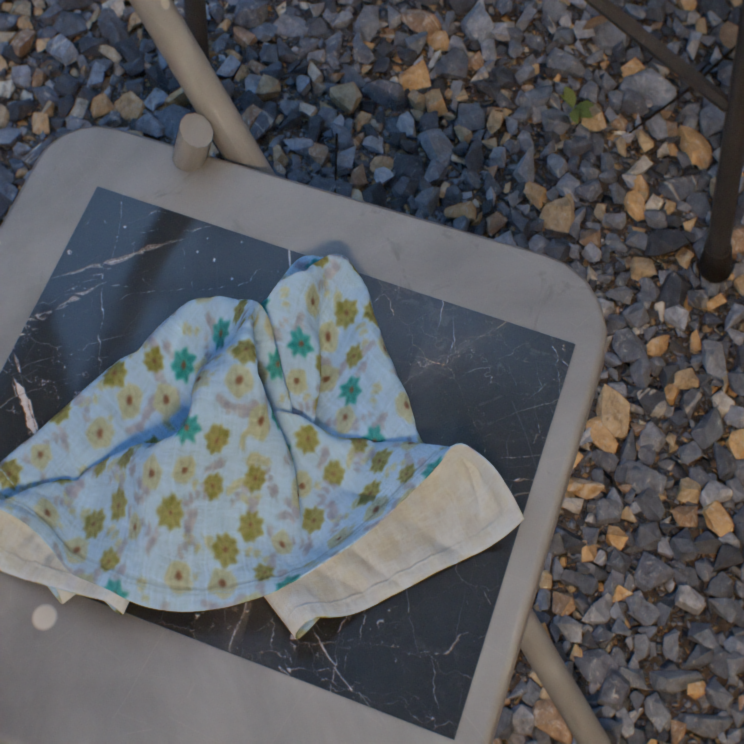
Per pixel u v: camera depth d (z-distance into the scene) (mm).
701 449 1661
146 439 1062
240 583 1002
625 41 1950
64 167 1189
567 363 1098
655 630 1559
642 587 1586
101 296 1129
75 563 1014
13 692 982
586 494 1636
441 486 1042
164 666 989
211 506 1009
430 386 1090
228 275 1138
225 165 1189
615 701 1516
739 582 1589
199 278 1137
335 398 1079
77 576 1009
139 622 1004
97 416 1063
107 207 1169
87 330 1115
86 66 1939
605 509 1621
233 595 999
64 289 1132
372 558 1022
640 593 1582
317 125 1879
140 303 1126
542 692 1526
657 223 1807
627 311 1751
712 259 1744
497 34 1955
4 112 1898
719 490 1625
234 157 1198
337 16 1971
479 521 1031
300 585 1004
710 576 1591
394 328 1114
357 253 1148
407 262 1143
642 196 1833
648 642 1550
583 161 1854
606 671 1538
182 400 1073
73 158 1193
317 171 1853
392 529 1032
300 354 1072
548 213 1812
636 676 1530
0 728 970
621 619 1568
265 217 1165
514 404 1082
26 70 1927
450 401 1084
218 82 1183
